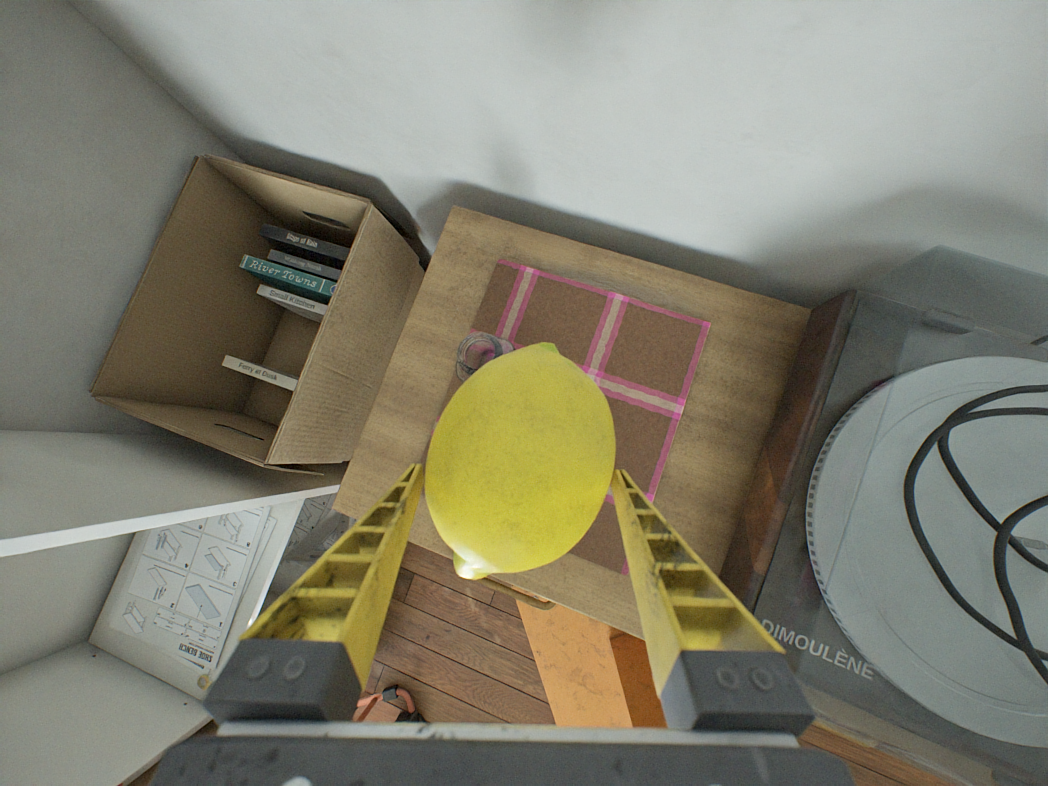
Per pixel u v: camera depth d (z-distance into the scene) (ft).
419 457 1.488
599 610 1.362
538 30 0.938
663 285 1.484
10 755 1.583
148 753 1.766
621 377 1.443
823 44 0.769
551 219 1.700
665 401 1.418
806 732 3.013
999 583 0.797
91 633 2.192
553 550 0.455
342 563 0.356
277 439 1.689
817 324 1.267
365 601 0.324
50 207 1.570
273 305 2.625
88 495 1.337
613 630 3.192
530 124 1.228
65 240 1.644
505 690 3.249
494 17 0.946
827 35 0.754
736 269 1.576
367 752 0.219
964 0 0.646
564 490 0.425
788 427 1.201
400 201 2.034
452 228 1.594
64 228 1.629
